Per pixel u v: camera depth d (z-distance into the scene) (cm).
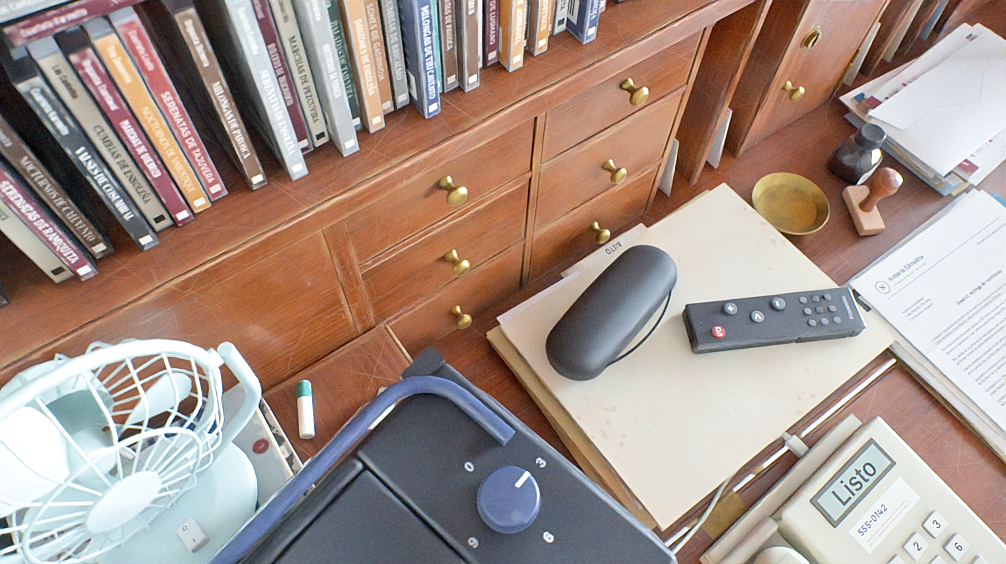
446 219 53.5
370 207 46.9
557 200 62.5
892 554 56.1
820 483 57.9
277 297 46.1
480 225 57.6
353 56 38.4
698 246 70.9
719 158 79.3
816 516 56.7
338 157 42.4
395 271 54.9
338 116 39.6
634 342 65.4
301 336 51.5
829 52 75.2
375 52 39.8
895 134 79.0
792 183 78.8
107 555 41.4
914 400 67.1
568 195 63.1
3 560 33.9
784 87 74.2
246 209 40.4
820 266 74.5
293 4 34.6
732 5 51.5
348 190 41.2
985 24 94.0
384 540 34.9
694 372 64.0
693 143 75.6
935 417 66.3
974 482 63.3
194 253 38.9
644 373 63.9
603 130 58.1
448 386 37.8
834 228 77.0
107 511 32.0
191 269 38.4
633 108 58.5
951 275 72.1
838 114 85.5
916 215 78.0
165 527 41.7
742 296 68.0
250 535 34.0
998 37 88.0
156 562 41.0
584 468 62.6
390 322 60.4
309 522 35.5
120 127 32.8
